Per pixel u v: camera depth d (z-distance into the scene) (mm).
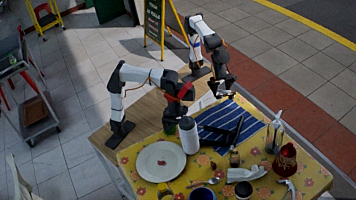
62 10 4881
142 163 1192
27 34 4689
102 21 4203
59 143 2417
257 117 1304
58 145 2400
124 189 1970
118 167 1353
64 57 3648
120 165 1242
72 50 3760
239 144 1201
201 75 1754
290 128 2156
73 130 2522
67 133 2503
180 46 3342
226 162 1143
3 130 2679
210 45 1257
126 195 1781
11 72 2014
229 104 1398
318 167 1035
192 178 1111
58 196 1975
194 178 1109
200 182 1091
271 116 2290
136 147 1279
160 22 2939
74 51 3724
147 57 3268
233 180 1062
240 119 1273
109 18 4250
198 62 1662
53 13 4435
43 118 2480
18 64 1868
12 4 4250
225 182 1072
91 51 3625
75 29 4323
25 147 2435
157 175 1139
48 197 1974
